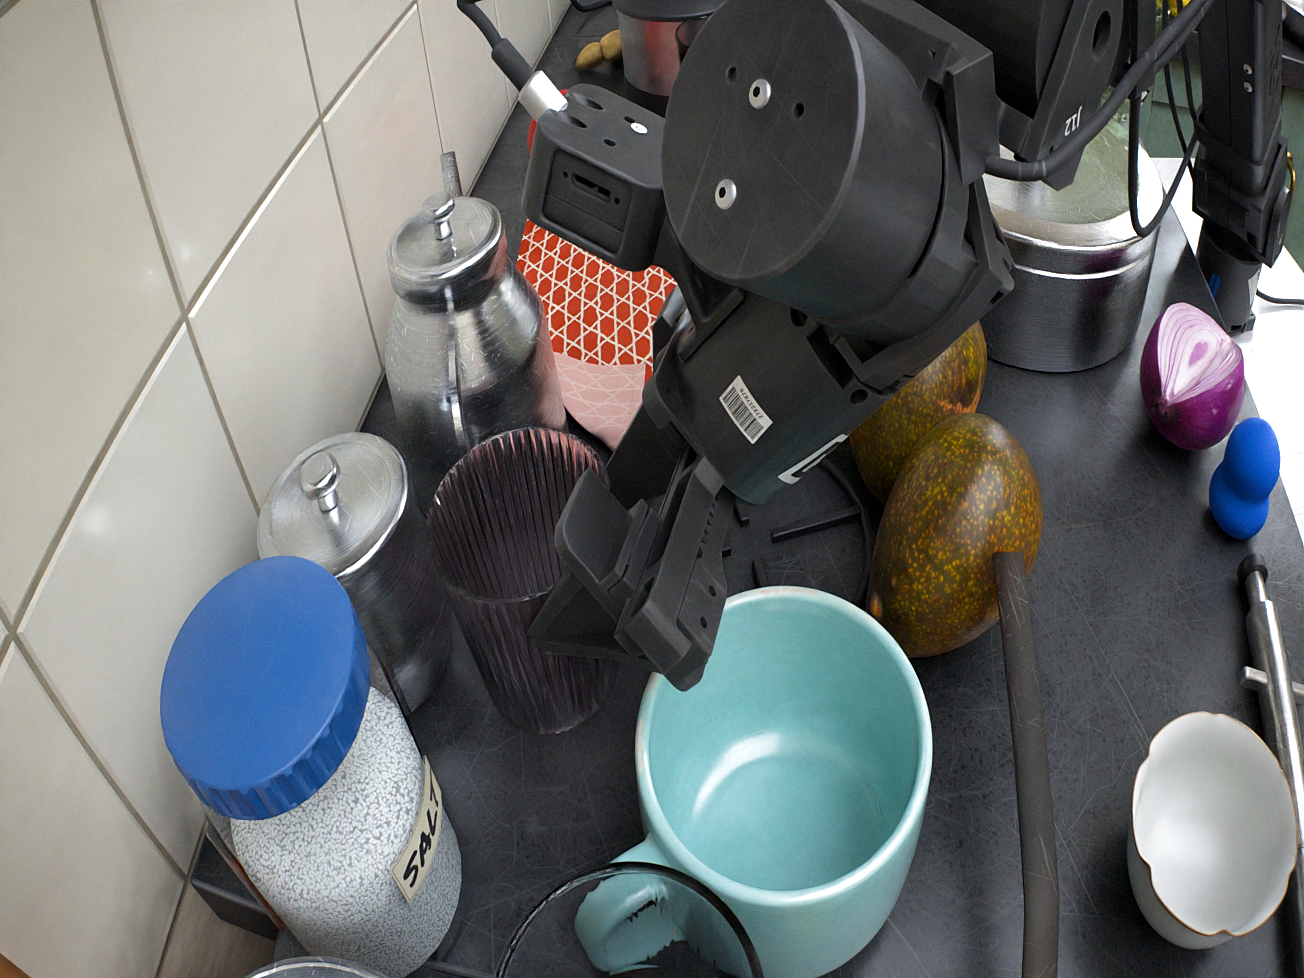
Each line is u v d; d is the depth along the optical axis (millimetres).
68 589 282
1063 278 474
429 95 604
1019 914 322
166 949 334
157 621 340
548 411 466
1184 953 295
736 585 441
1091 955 305
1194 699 367
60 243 269
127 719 316
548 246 635
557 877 355
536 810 375
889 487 440
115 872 300
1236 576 406
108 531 307
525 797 379
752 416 279
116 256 304
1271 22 381
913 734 308
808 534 456
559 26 907
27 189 247
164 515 346
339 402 507
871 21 218
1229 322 590
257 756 244
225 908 361
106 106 286
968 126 212
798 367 267
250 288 407
